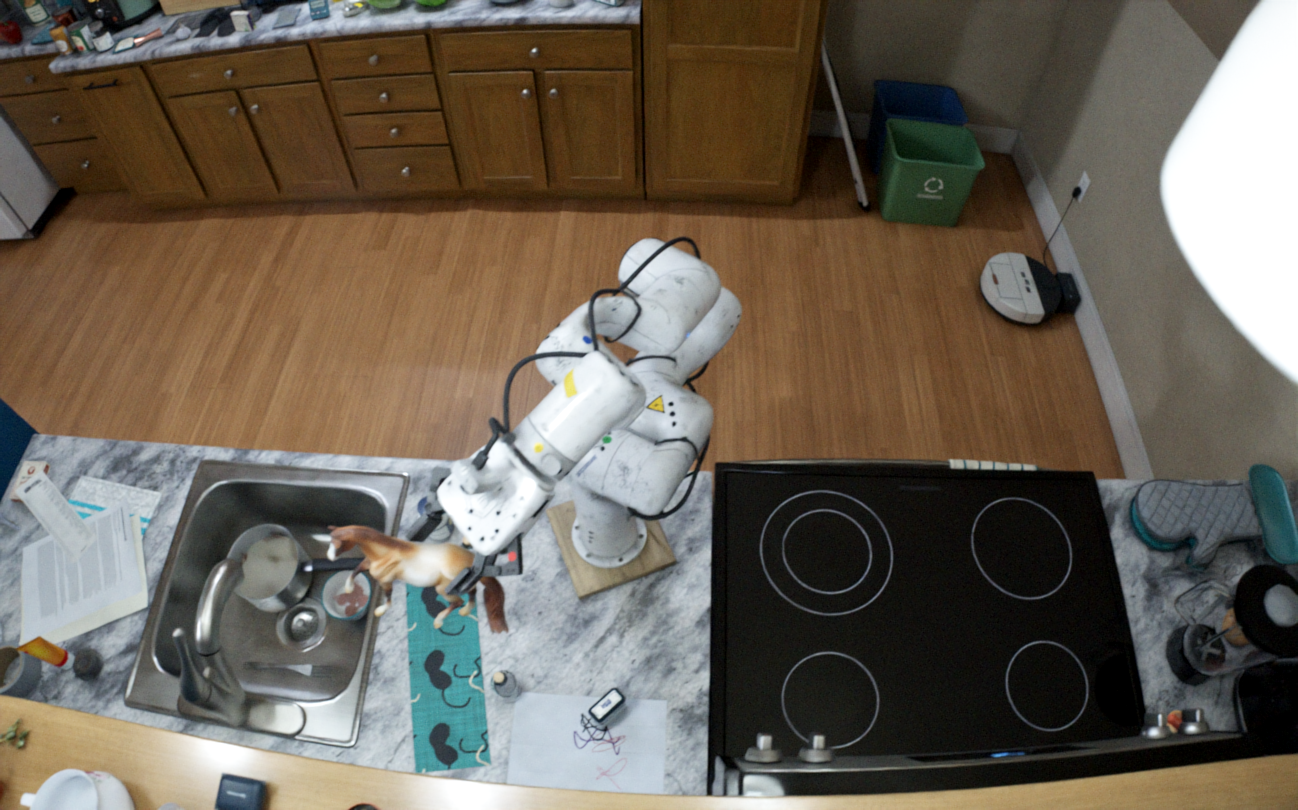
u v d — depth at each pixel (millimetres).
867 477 1364
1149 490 1284
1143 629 1186
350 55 2460
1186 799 757
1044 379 2629
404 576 822
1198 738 841
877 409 2554
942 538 1293
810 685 1152
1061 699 1120
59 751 781
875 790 821
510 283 2878
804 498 1341
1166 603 1211
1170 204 188
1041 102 3049
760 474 1368
